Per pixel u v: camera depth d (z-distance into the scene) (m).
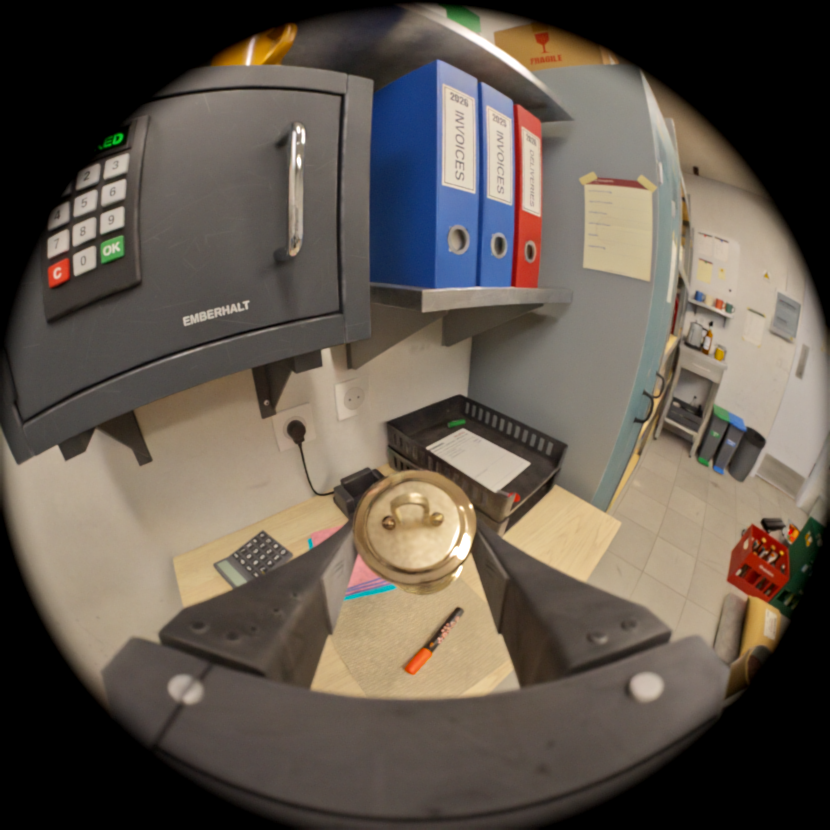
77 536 0.309
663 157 0.341
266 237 0.185
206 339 0.189
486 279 0.377
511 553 0.099
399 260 0.356
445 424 0.852
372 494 0.136
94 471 0.328
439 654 0.386
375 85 0.298
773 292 1.099
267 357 0.227
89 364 0.126
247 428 0.531
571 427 0.689
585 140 0.376
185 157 0.110
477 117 0.246
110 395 0.145
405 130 0.258
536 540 0.586
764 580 0.736
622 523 1.502
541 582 0.075
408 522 0.126
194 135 0.103
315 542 0.563
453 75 0.194
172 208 0.126
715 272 1.540
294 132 0.125
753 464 1.525
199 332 0.183
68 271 0.083
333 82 0.134
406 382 0.753
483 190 0.309
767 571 0.713
